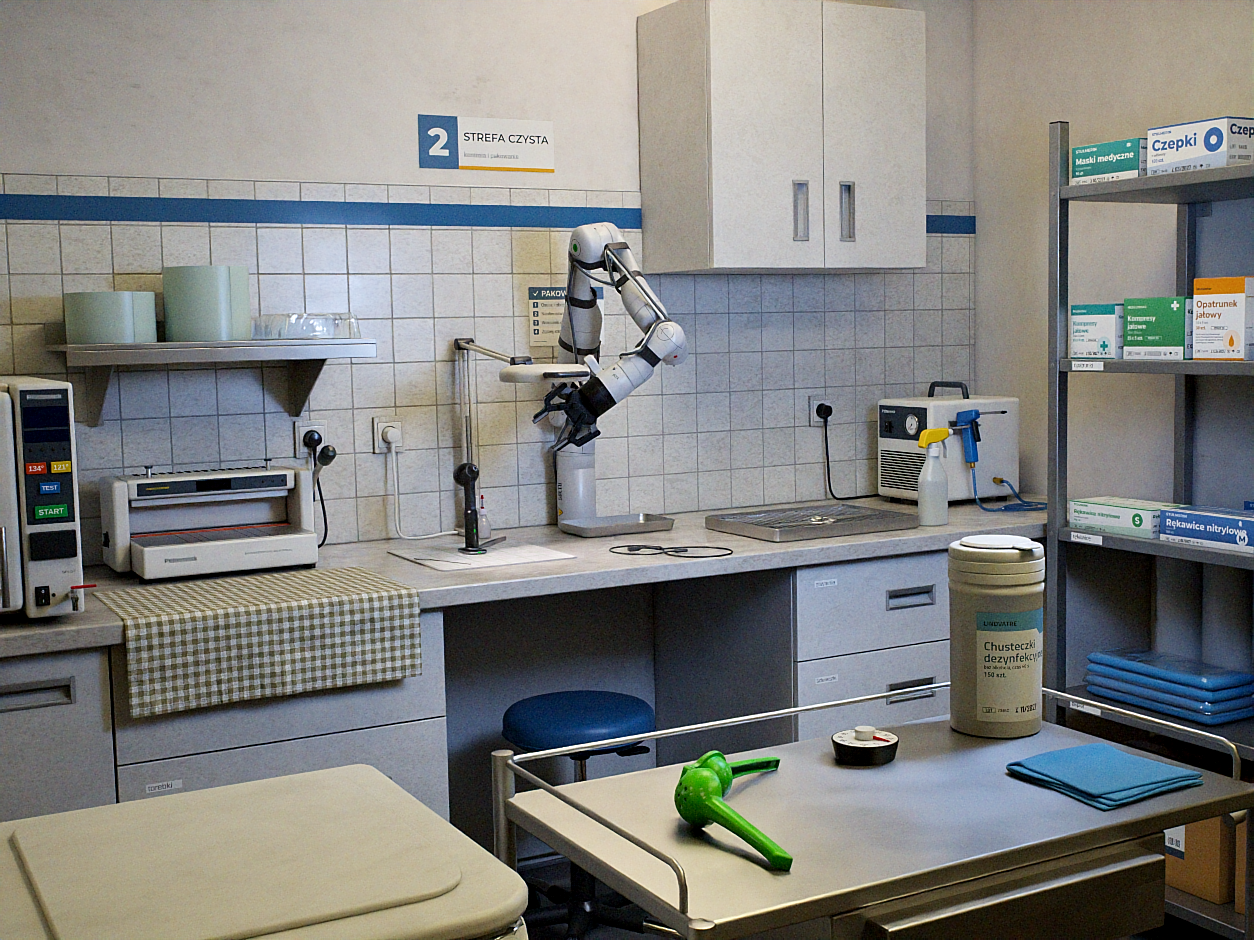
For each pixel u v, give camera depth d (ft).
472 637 11.528
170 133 10.274
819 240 11.607
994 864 4.826
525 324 11.636
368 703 9.009
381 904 3.905
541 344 11.708
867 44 11.696
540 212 11.626
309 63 10.703
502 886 4.055
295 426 10.779
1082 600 11.829
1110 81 12.243
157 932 3.733
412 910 3.900
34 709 8.089
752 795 5.466
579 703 10.696
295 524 10.294
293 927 3.794
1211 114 11.396
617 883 4.727
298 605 8.644
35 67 9.832
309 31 10.687
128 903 3.928
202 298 9.781
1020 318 13.317
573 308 11.036
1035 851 4.910
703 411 12.477
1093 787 5.353
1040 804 5.297
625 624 12.176
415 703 9.155
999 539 6.221
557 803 5.420
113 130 10.094
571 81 11.708
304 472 10.162
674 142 11.537
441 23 11.160
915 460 12.466
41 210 9.883
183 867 4.186
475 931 3.858
